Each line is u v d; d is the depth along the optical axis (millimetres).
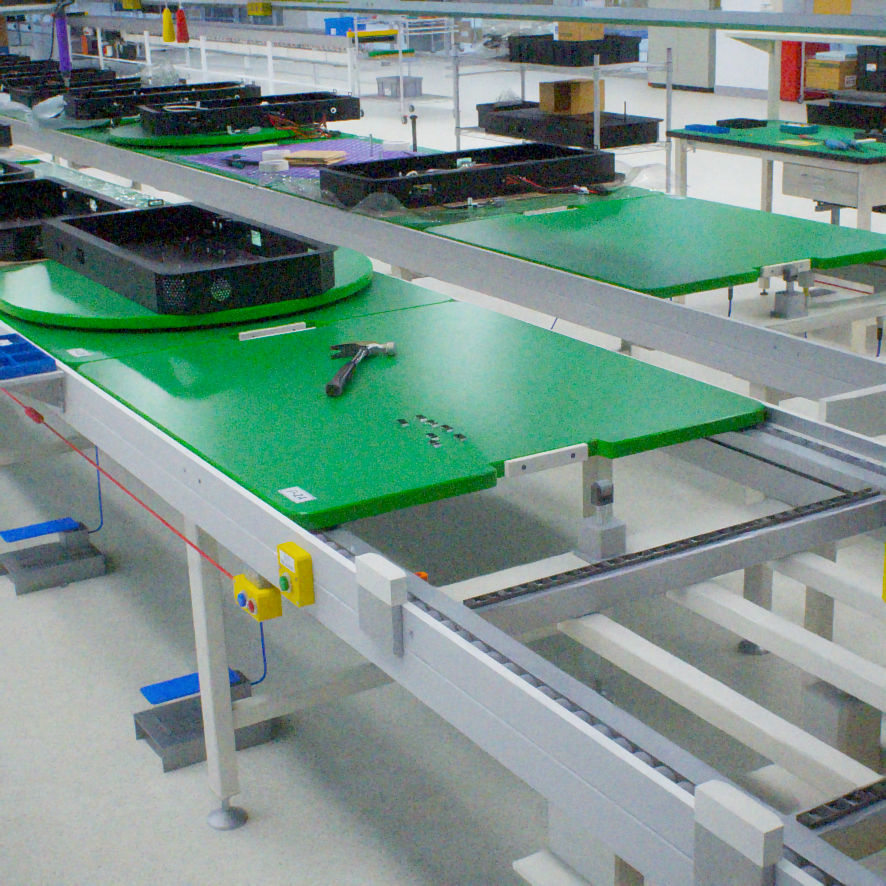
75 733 3372
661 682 2032
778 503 2695
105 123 7587
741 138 6340
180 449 2690
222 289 3701
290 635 3814
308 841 2934
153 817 3034
